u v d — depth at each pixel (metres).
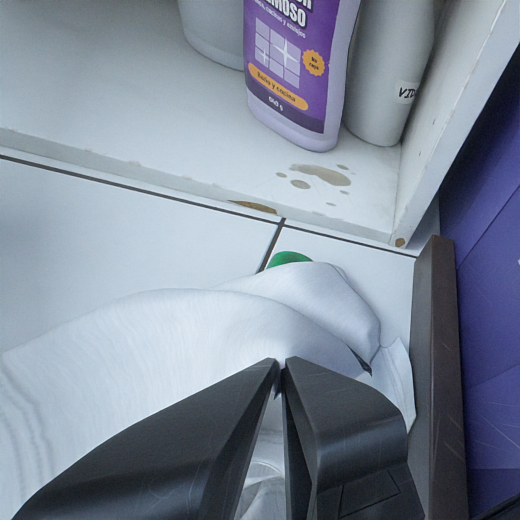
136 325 0.139
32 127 0.163
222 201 0.214
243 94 0.264
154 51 0.238
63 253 0.154
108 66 0.209
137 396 0.133
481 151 0.252
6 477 0.109
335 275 0.203
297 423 0.073
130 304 0.140
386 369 0.209
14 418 0.116
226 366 0.116
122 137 0.186
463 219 0.257
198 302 0.150
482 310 0.191
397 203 0.284
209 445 0.051
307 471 0.080
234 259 0.197
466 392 0.187
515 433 0.132
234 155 0.223
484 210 0.215
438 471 0.147
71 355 0.126
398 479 0.059
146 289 0.164
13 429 0.115
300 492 0.075
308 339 0.121
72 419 0.124
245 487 0.124
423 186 0.221
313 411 0.065
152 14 0.259
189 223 0.195
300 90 0.224
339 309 0.187
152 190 0.194
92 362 0.130
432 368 0.178
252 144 0.238
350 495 0.054
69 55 0.198
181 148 0.204
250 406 0.070
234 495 0.070
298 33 0.197
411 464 0.168
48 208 0.161
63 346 0.125
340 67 0.225
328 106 0.239
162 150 0.196
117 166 0.182
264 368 0.092
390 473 0.060
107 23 0.229
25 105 0.167
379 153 0.325
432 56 0.300
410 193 0.234
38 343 0.122
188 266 0.181
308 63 0.211
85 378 0.129
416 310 0.234
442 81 0.222
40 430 0.118
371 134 0.313
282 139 0.259
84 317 0.133
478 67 0.156
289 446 0.084
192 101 0.230
